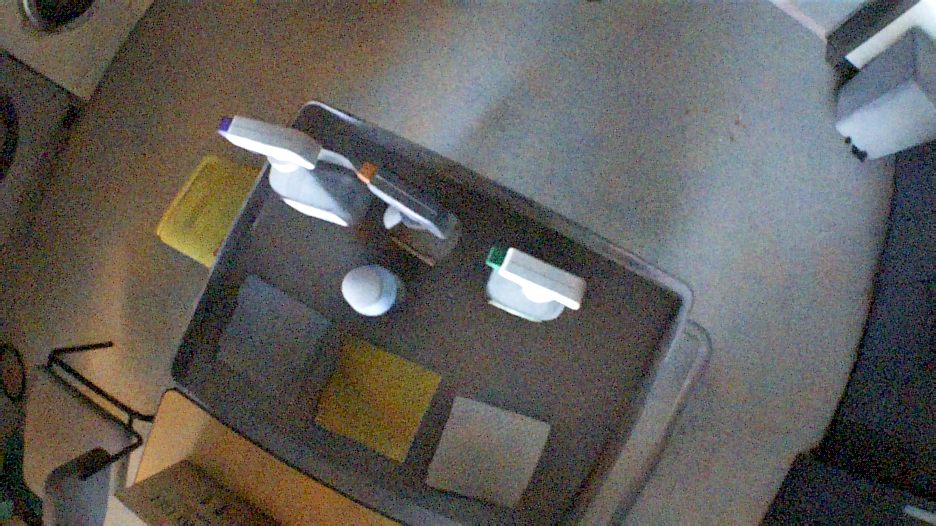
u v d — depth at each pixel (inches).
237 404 25.31
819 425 55.11
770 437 55.15
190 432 26.99
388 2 62.43
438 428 25.17
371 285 18.56
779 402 55.72
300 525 26.33
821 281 57.61
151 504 19.95
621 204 58.94
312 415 25.26
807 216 58.72
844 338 56.56
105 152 60.41
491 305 25.91
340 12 62.32
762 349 56.65
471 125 60.15
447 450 24.82
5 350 56.80
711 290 57.64
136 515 18.28
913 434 35.14
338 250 26.28
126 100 61.35
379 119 60.32
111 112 61.18
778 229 58.51
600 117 60.26
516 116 60.27
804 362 56.30
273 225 26.46
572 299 16.45
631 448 55.46
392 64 61.22
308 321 25.10
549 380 25.43
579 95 60.61
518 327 25.77
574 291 16.46
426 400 24.50
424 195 17.20
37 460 37.59
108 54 59.97
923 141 45.64
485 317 25.84
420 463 24.95
